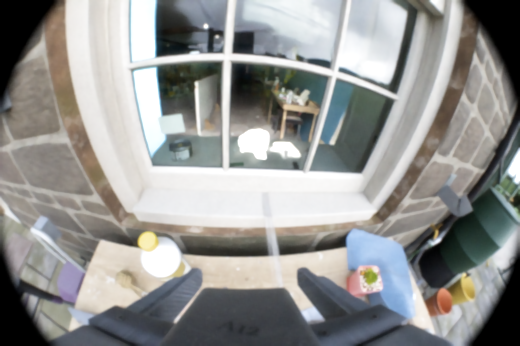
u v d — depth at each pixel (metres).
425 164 0.373
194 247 0.512
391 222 0.569
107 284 0.292
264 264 0.451
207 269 0.416
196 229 0.476
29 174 0.227
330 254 0.489
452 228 0.802
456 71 0.196
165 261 0.239
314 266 0.454
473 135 0.285
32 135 0.164
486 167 0.423
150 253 0.225
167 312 0.075
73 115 0.214
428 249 1.088
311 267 0.451
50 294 0.165
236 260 0.452
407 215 0.562
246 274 0.420
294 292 0.386
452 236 0.762
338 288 0.096
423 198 0.491
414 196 0.463
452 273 0.674
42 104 0.138
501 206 0.333
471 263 0.507
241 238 0.485
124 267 0.353
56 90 0.146
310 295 0.120
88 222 0.405
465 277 0.568
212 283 0.385
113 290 0.287
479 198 0.581
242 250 0.540
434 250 0.957
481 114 0.226
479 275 0.703
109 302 0.255
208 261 0.436
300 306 0.354
